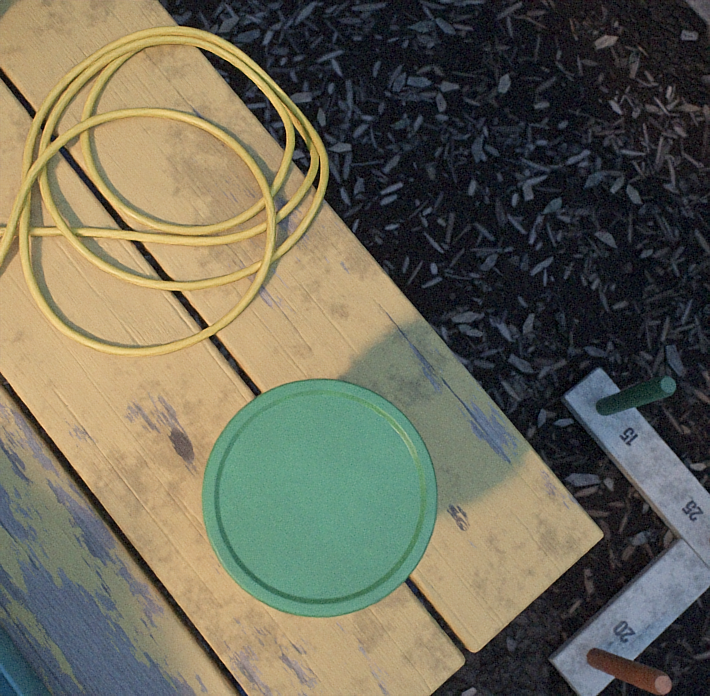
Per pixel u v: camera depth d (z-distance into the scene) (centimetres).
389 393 41.9
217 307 41.9
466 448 41.7
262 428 32.5
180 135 43.6
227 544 31.4
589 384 95.7
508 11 107.0
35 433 39.9
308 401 32.9
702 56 108.4
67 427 40.0
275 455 32.4
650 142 105.1
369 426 33.0
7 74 43.6
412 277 98.4
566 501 41.6
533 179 102.5
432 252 99.3
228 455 32.2
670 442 97.3
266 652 38.8
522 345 98.0
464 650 90.2
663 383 80.2
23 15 44.1
